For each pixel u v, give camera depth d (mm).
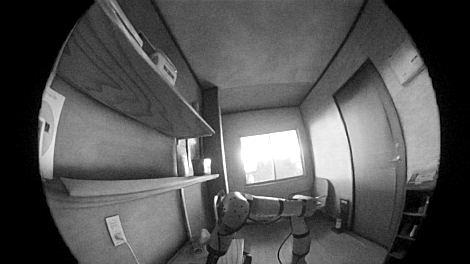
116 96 257
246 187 2255
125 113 369
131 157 420
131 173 403
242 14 656
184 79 1073
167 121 540
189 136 836
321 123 1787
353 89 938
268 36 903
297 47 1018
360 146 976
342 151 1322
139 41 190
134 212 352
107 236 159
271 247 1247
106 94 223
